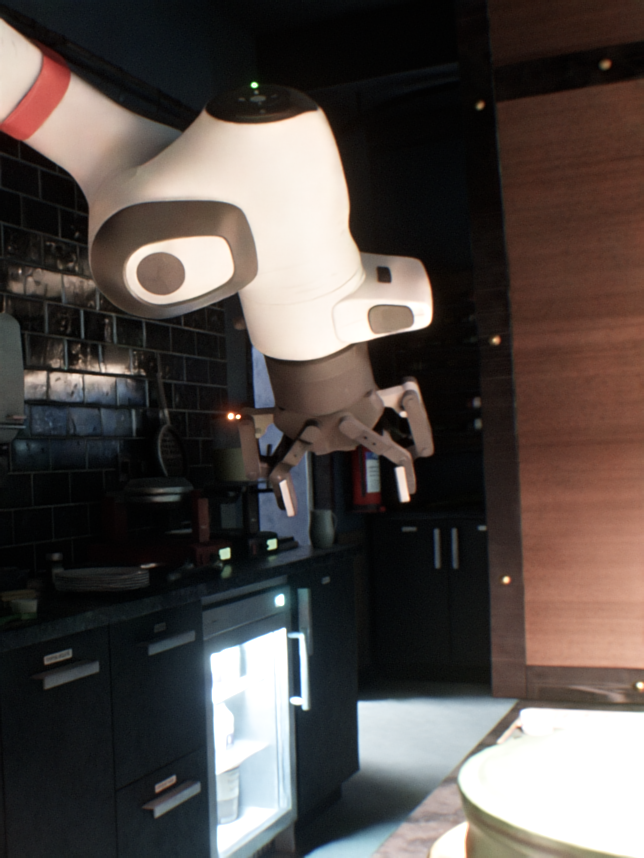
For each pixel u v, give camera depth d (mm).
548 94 1266
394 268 797
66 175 3465
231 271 742
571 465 1256
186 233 725
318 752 3574
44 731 2270
